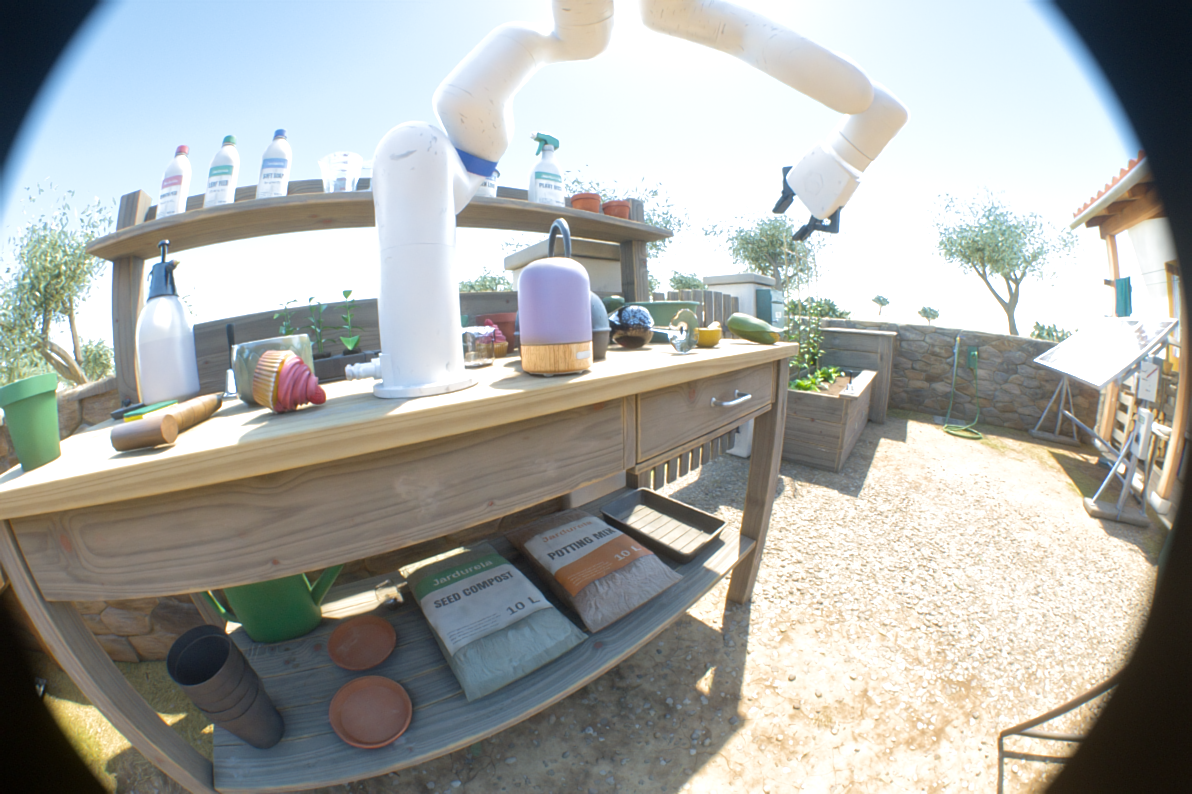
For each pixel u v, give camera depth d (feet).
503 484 1.244
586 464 1.475
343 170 1.739
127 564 0.366
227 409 1.022
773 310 6.320
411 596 2.408
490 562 2.529
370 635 1.897
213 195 1.214
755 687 2.084
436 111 0.999
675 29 0.927
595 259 3.913
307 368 0.944
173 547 0.514
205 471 0.549
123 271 0.902
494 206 2.330
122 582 0.331
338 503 0.889
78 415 0.821
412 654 1.812
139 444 0.451
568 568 2.449
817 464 6.096
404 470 1.016
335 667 1.533
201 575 0.572
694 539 3.111
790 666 2.188
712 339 2.280
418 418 0.922
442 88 0.931
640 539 3.132
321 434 0.758
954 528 3.044
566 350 1.308
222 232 1.415
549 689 1.630
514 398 1.101
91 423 0.966
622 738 1.831
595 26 0.897
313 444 0.746
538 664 1.689
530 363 1.349
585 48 1.027
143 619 1.091
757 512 2.943
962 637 1.455
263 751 0.676
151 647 1.056
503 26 0.874
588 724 1.989
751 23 0.757
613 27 0.942
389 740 1.072
